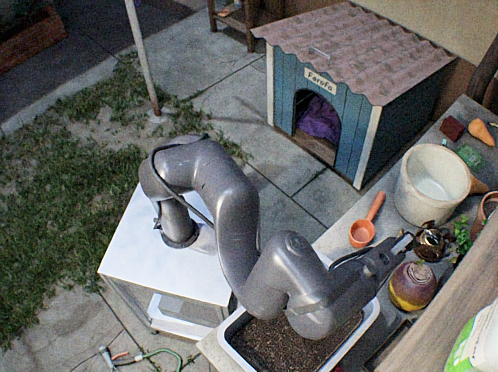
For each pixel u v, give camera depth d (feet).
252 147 8.099
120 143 8.439
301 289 1.637
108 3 12.703
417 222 3.531
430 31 7.030
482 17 5.909
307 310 1.603
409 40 6.803
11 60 10.666
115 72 10.029
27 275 6.545
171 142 2.904
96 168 7.959
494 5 5.567
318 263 1.724
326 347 2.809
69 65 10.521
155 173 2.173
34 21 11.161
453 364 1.318
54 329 5.985
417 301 2.886
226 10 10.399
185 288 3.943
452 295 1.616
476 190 3.647
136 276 4.054
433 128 4.360
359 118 6.060
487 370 1.099
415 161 3.720
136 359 5.581
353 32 6.694
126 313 6.135
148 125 8.706
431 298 2.929
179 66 9.956
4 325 6.018
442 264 3.334
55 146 8.498
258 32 6.473
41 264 6.662
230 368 2.963
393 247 2.003
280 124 7.968
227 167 2.165
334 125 7.868
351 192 7.260
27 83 10.236
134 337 5.880
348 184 7.374
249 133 8.341
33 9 10.760
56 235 7.111
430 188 3.814
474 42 6.353
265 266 1.743
